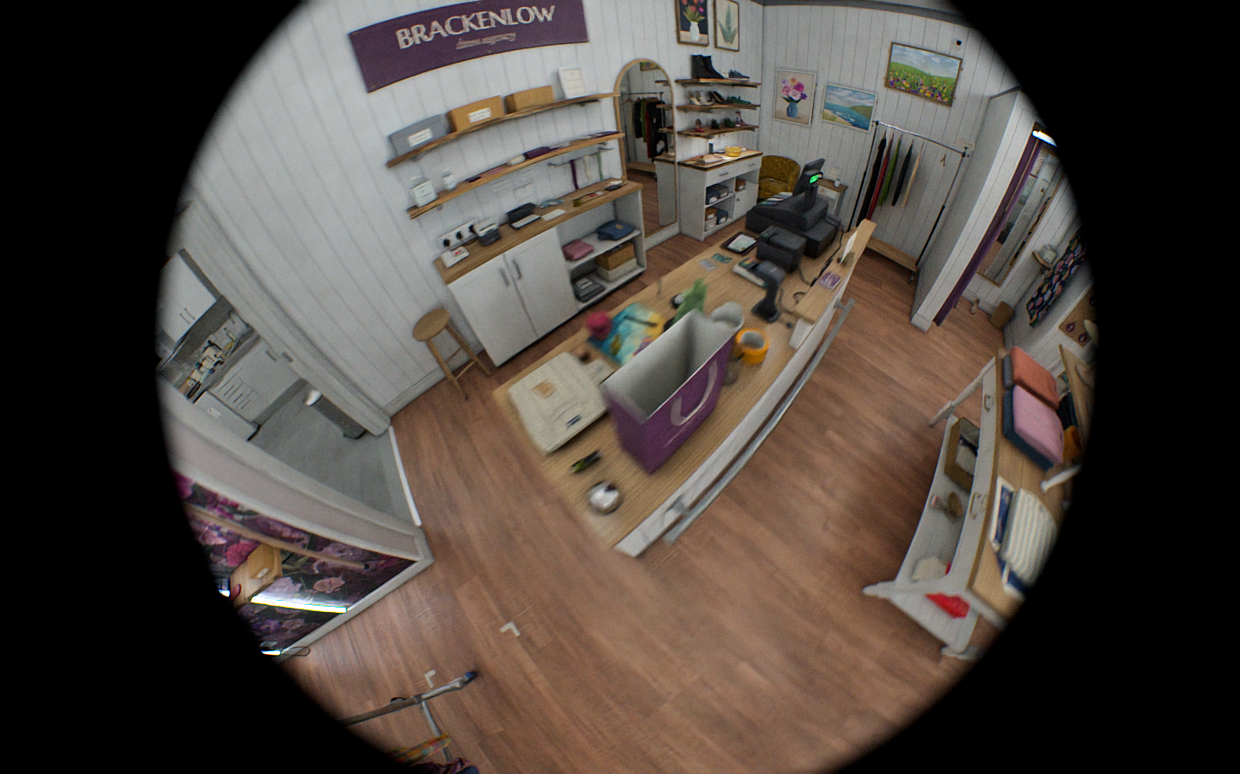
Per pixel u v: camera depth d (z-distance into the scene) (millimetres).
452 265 1612
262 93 502
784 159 3189
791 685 728
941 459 1112
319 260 1162
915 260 2436
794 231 1243
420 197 1316
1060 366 893
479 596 1153
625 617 1083
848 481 1352
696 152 2792
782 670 790
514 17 1091
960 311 2060
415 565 1160
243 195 671
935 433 1380
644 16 1532
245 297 827
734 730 631
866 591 907
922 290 2080
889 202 2483
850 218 3014
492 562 1286
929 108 1529
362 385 1711
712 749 580
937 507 938
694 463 712
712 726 663
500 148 1614
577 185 2044
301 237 1024
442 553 1305
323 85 709
